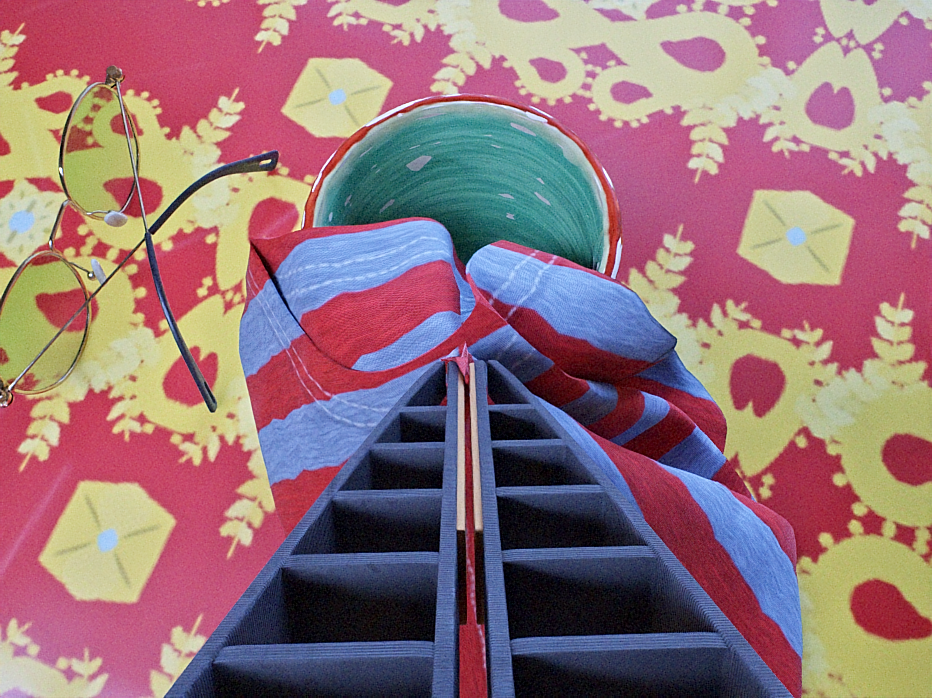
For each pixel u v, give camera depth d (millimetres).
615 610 86
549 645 69
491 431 129
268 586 80
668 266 286
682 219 292
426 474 114
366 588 84
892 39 316
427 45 323
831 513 254
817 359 271
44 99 322
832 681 237
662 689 70
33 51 330
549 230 249
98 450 270
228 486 264
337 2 333
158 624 250
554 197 230
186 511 262
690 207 293
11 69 328
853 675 237
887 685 236
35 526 262
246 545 257
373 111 313
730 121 306
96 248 297
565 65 317
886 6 322
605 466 188
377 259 194
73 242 298
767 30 320
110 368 280
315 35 327
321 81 319
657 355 203
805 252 285
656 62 316
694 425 242
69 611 252
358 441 197
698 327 277
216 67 324
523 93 314
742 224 290
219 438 270
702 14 324
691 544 211
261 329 226
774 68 313
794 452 261
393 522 99
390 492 99
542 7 328
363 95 316
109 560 257
